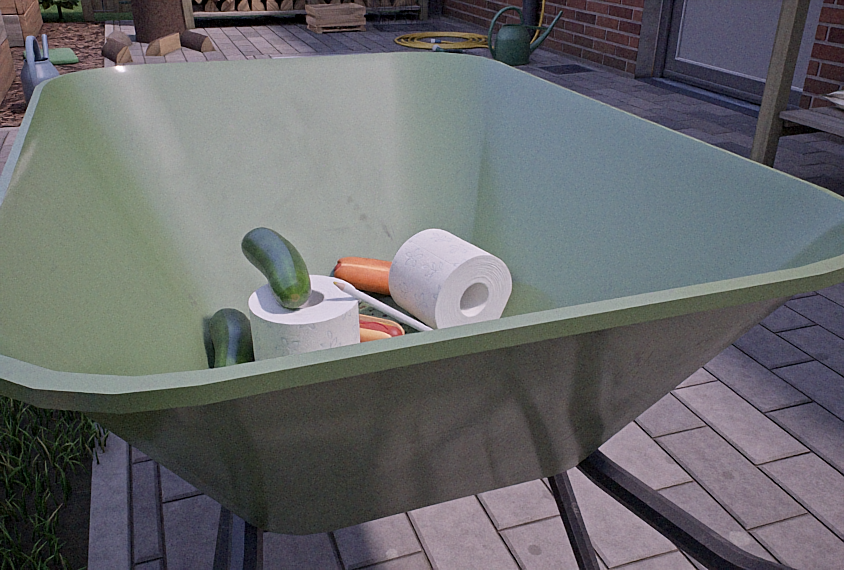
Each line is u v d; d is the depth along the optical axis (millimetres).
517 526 1107
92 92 1016
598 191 829
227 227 1006
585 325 429
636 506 675
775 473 1207
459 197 1067
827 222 579
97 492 1167
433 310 855
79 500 1153
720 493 1165
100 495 1161
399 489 588
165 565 1046
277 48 4821
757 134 2431
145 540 1079
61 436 1292
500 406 514
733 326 519
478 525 1101
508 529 1102
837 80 2829
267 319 755
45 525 1074
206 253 980
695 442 1273
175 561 1044
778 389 1414
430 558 1049
